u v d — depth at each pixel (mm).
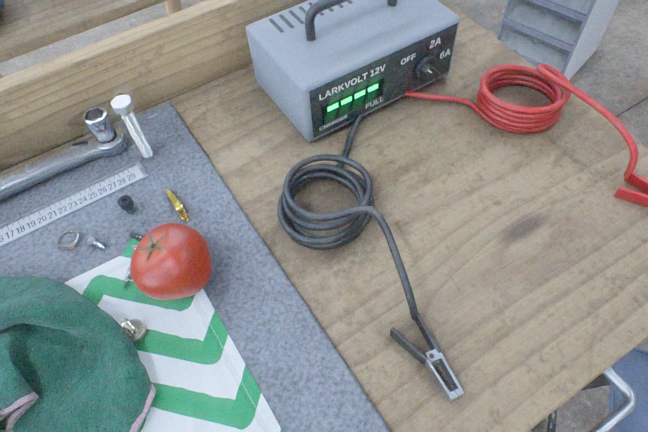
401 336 392
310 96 466
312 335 401
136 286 431
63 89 496
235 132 539
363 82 494
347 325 412
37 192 495
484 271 434
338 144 524
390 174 499
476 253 445
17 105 482
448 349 397
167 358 394
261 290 425
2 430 369
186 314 415
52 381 379
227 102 566
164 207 478
